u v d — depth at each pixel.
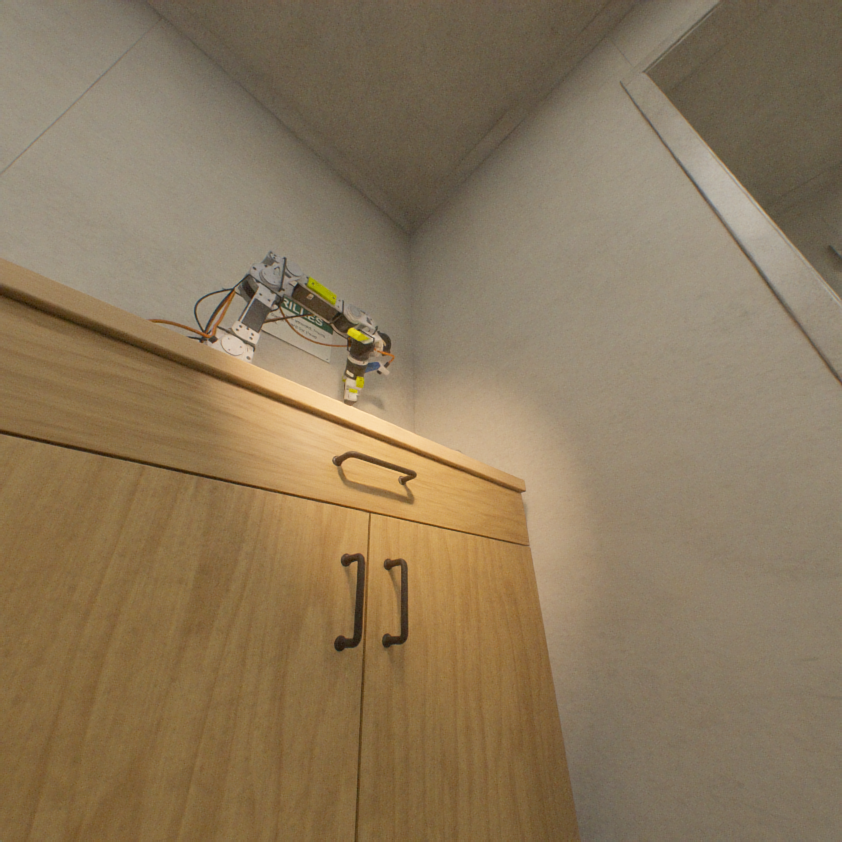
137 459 0.362
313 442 0.517
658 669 0.659
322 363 1.205
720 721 0.583
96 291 0.807
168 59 1.225
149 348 0.406
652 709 0.647
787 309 0.695
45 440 0.321
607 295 0.991
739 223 0.794
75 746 0.269
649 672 0.667
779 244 0.727
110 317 0.381
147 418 0.381
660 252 0.920
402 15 1.336
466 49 1.421
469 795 0.483
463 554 0.654
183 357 0.422
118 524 0.333
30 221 0.768
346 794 0.382
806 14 1.369
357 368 1.016
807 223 1.883
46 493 0.308
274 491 0.455
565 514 0.876
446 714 0.505
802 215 1.910
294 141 1.572
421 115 1.599
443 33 1.381
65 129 0.892
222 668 0.348
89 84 0.983
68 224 0.818
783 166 1.831
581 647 0.759
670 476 0.744
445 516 0.658
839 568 0.547
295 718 0.375
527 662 0.668
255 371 0.480
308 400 0.523
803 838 0.493
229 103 1.362
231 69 1.427
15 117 0.823
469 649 0.580
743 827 0.532
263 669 0.371
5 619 0.268
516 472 1.016
